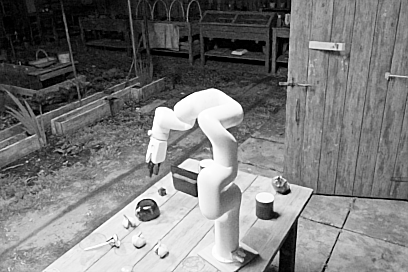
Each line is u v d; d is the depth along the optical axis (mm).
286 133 3147
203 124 1334
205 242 1658
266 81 6415
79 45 9878
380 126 2981
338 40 2783
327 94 2956
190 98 1433
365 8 2667
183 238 1688
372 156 3091
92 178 3765
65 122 4648
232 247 1512
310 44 2823
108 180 3716
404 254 2650
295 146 3178
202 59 7406
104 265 1557
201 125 1347
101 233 1742
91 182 3697
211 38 7147
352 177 3197
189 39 7388
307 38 2817
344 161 3152
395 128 2966
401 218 3006
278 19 6459
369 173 3155
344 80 2890
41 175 3856
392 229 2890
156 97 5855
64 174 3809
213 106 1455
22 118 4226
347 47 2791
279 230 1710
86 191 3552
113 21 8181
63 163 4071
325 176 3238
